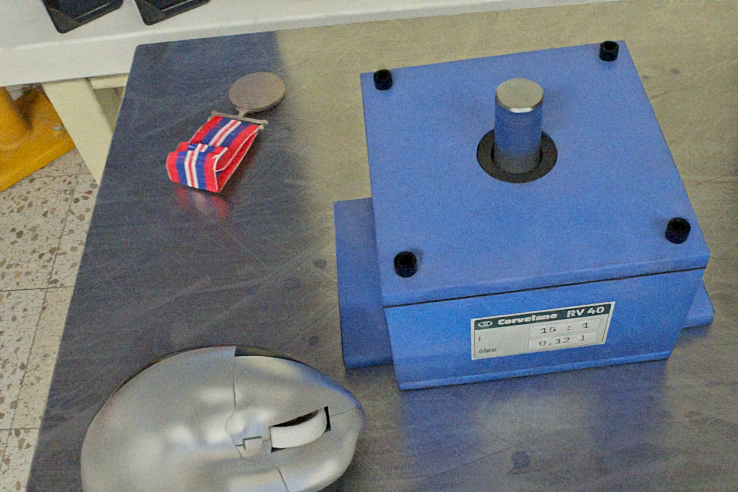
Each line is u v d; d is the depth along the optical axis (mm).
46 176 1777
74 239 1659
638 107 360
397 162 357
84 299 438
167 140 504
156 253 451
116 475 325
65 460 383
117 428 324
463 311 331
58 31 577
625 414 365
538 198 336
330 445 332
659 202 328
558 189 338
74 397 403
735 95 473
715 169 442
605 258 315
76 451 385
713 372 372
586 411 369
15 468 1369
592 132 354
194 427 312
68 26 579
